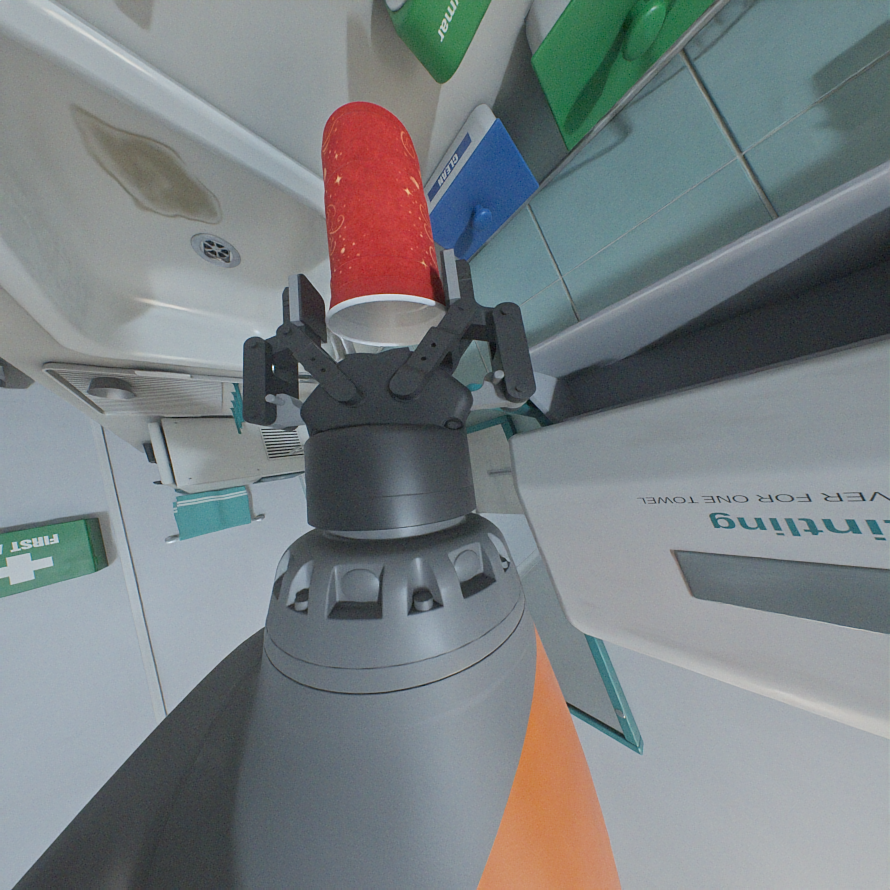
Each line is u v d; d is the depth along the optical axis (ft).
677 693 1.011
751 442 0.397
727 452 0.414
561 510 0.621
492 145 0.719
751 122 0.630
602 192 0.859
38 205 0.908
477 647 0.209
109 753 2.685
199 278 1.403
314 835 0.166
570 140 0.746
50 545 2.627
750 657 0.430
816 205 0.327
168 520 3.499
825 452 0.344
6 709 2.413
